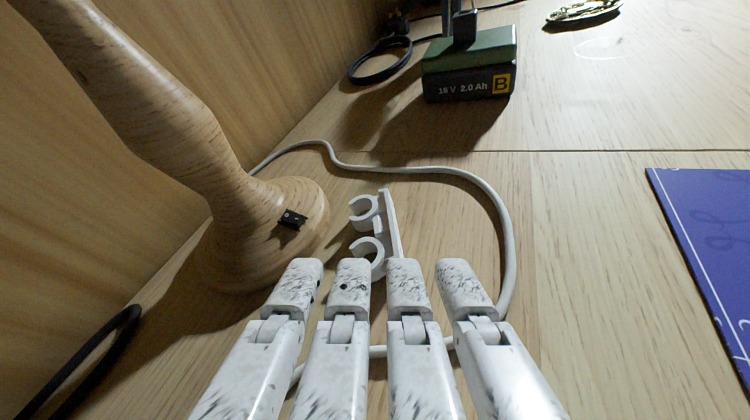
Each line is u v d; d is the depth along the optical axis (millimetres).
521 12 464
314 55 418
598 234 151
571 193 175
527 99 268
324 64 443
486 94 282
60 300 187
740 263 121
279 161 320
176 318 192
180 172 155
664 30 289
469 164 223
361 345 62
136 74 127
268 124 344
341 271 92
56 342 186
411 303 76
